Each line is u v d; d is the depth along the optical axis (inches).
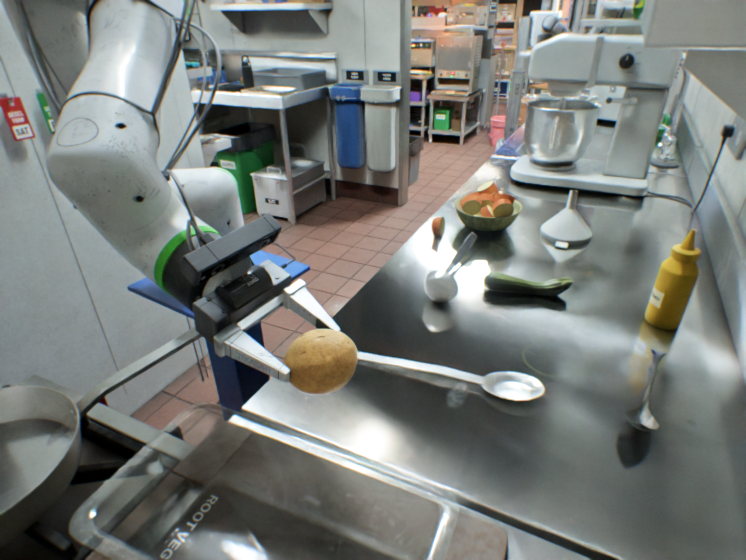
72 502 24.82
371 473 23.45
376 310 36.22
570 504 21.89
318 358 20.16
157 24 25.44
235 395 47.94
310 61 143.37
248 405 27.61
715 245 42.17
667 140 70.31
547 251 44.71
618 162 57.88
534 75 57.30
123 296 69.18
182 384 81.03
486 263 42.74
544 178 59.93
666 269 32.11
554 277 40.36
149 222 22.69
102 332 67.30
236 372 45.80
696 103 76.50
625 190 56.50
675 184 61.05
